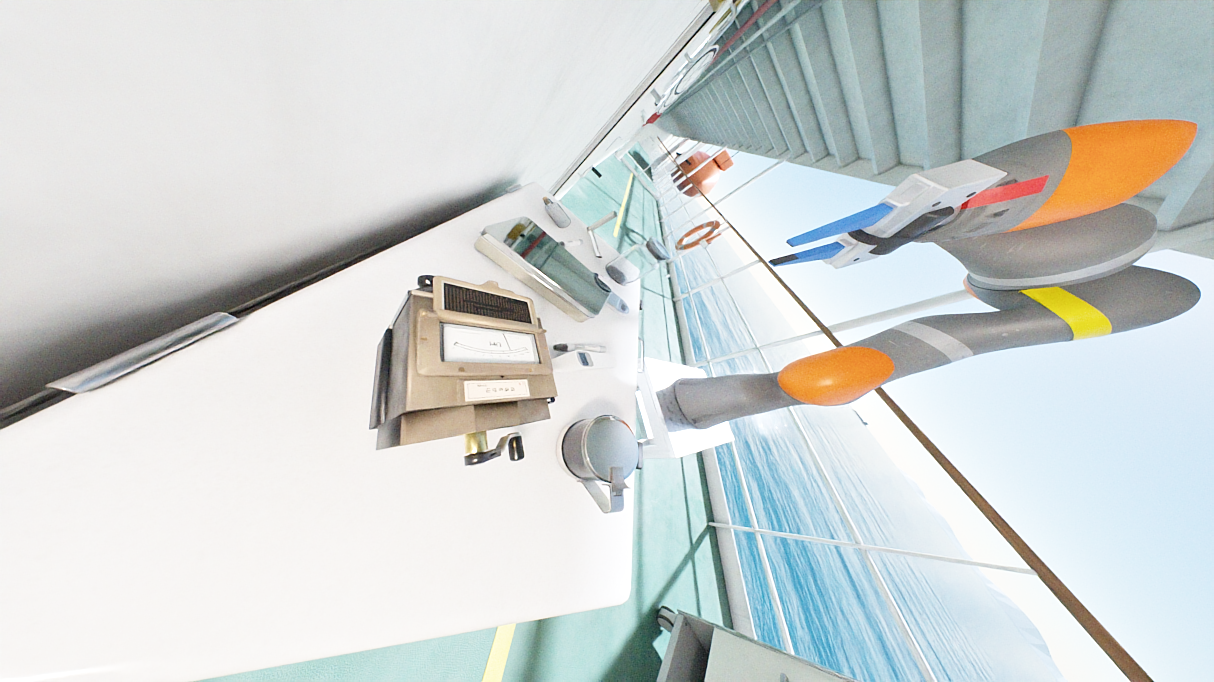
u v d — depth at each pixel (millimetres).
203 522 137
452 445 235
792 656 650
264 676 396
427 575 182
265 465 160
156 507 131
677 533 1157
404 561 178
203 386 159
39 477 116
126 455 132
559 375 374
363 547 169
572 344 402
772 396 699
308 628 142
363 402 207
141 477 132
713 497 1471
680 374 912
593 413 381
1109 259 319
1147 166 235
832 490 1132
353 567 162
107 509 123
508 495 245
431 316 160
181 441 144
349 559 163
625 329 596
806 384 569
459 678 524
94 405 133
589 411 378
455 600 186
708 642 808
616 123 1216
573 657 669
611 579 272
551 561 241
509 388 178
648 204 6017
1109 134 235
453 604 184
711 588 1126
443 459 224
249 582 137
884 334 558
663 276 3433
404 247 309
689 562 1117
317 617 145
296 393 184
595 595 253
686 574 1071
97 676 106
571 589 241
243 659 127
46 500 115
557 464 298
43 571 108
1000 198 249
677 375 889
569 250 608
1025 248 347
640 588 897
